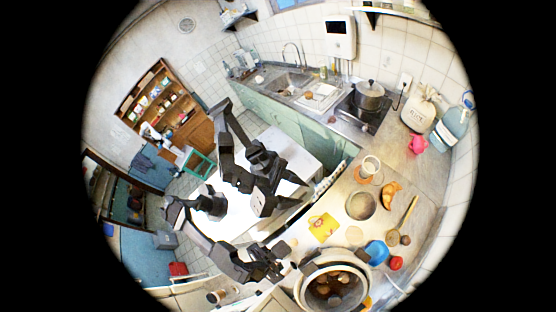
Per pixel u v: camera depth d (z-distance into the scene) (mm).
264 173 674
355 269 197
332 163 1084
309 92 829
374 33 448
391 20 300
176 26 945
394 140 515
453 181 214
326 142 907
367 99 553
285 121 1301
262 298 219
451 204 167
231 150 303
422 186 335
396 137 518
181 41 1151
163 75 1251
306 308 163
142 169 1559
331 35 619
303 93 921
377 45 495
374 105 562
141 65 909
